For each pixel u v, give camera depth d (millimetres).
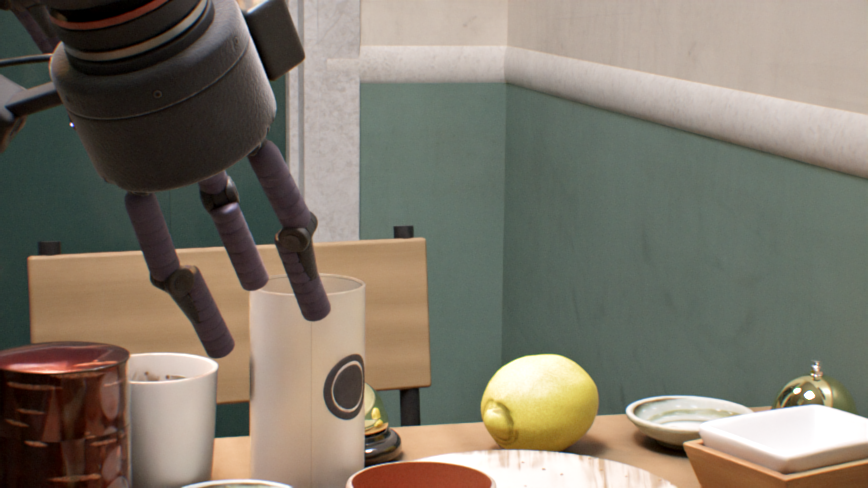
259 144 736
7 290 2294
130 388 1047
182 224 2337
